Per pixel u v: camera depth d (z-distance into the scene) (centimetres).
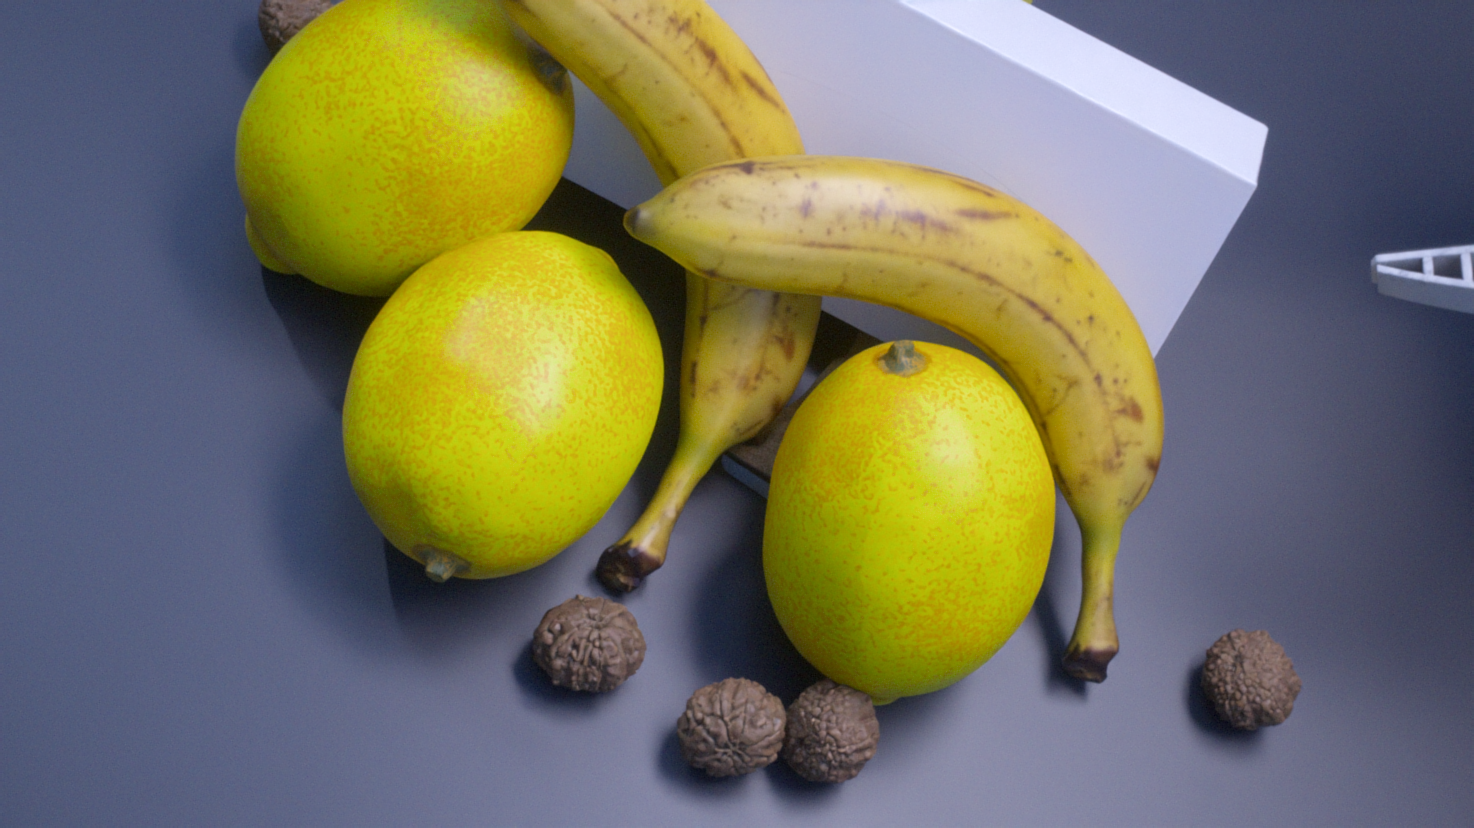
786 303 73.0
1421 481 80.8
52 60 77.0
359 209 70.9
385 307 70.7
